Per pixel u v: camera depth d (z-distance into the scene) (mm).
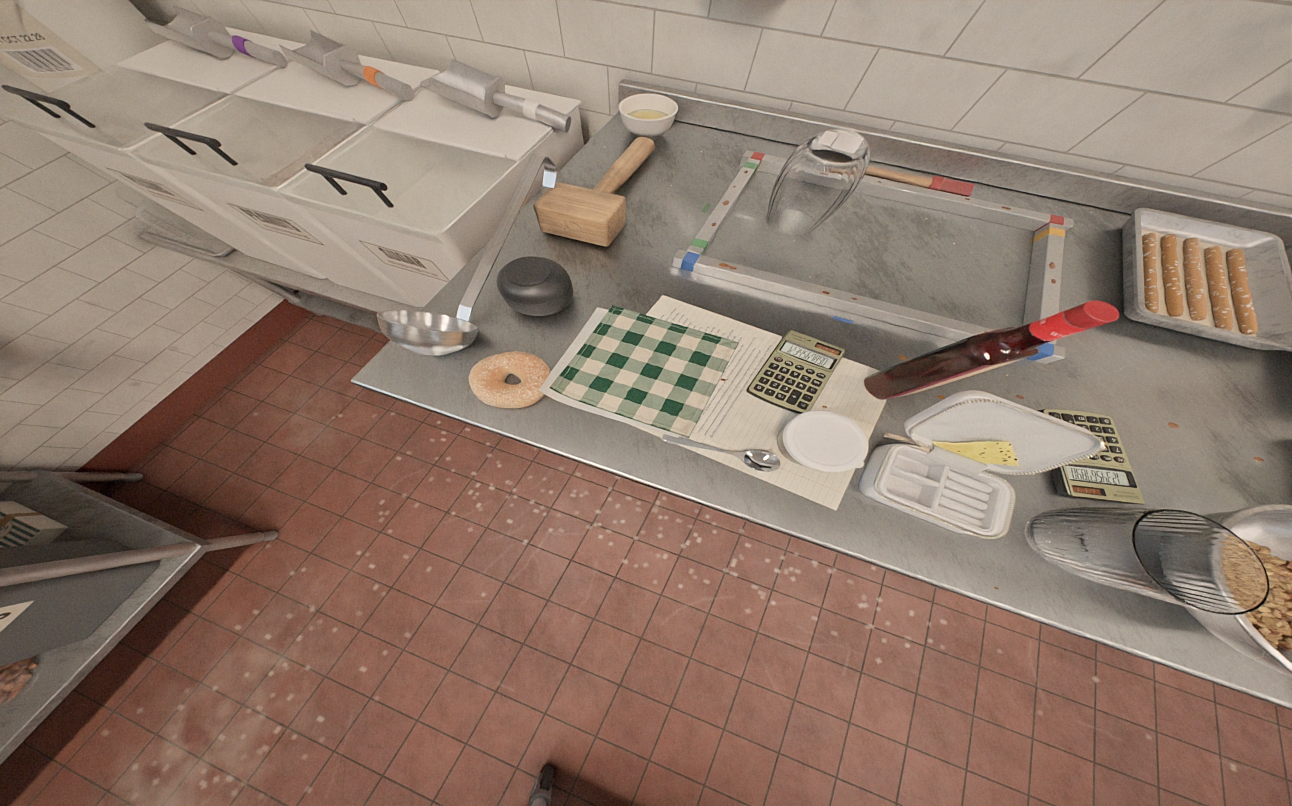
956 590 296
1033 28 368
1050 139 447
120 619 805
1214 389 373
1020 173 478
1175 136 408
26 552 732
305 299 1297
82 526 885
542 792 768
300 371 1305
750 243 455
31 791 841
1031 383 375
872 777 860
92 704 908
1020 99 422
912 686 933
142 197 906
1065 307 416
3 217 756
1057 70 390
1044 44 375
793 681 936
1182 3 326
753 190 497
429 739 884
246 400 1256
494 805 836
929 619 995
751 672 943
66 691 764
